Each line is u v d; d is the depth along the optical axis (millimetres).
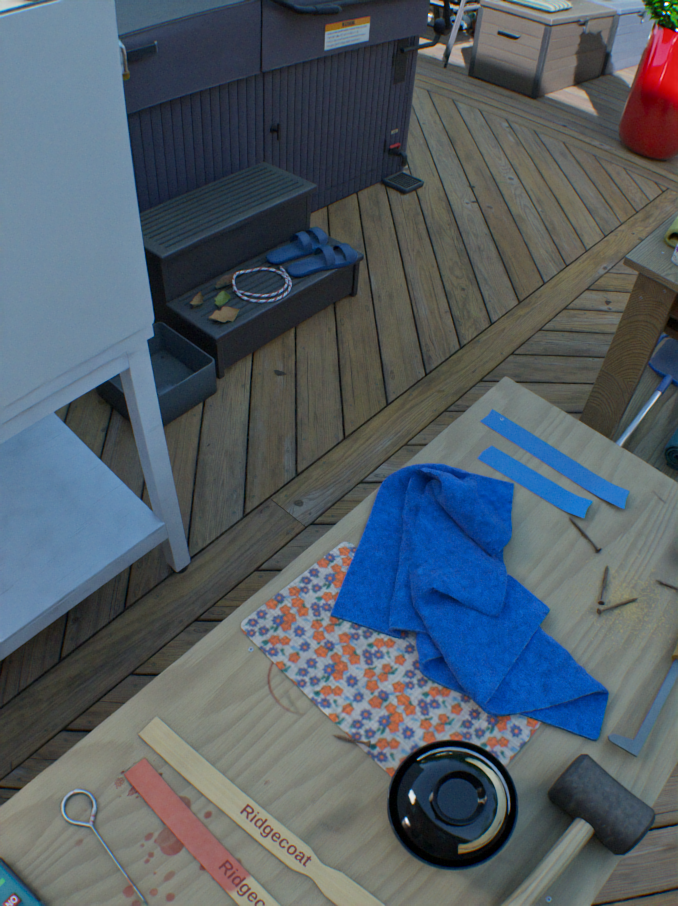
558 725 698
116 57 804
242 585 1708
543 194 3260
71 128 820
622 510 910
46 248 901
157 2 2002
